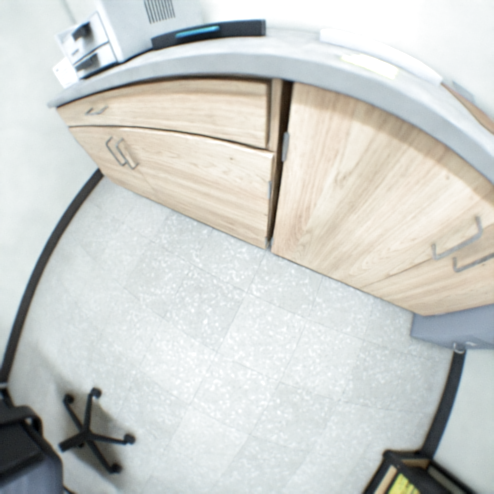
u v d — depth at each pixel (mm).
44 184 720
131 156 575
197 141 377
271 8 307
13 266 588
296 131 259
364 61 164
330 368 644
